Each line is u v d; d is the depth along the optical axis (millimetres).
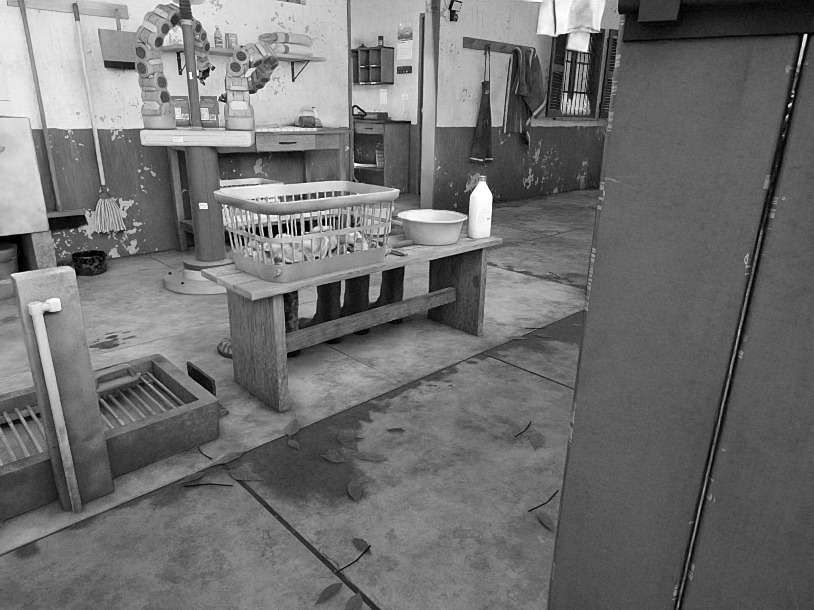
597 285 450
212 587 1220
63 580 1230
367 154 7623
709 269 405
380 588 1226
